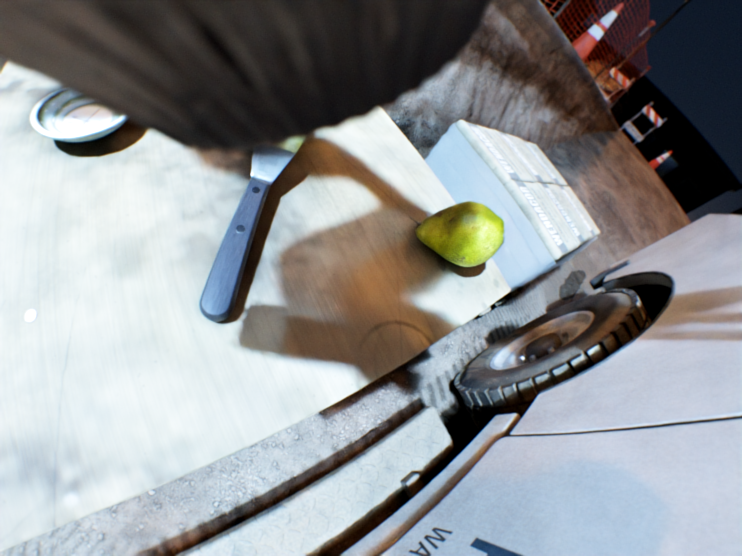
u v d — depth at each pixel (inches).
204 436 5.44
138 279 6.32
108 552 17.82
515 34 53.00
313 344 7.63
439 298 10.39
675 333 14.36
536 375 25.70
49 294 5.05
